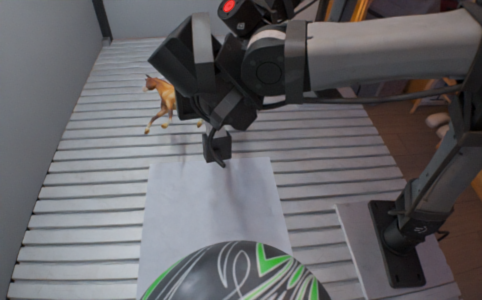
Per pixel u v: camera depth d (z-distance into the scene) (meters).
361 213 0.563
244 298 0.232
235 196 0.591
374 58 0.230
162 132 0.712
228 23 0.526
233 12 0.504
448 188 0.333
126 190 0.592
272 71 0.269
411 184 0.414
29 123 0.553
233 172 0.634
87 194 0.581
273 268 0.271
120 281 0.478
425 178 0.373
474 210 1.412
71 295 0.444
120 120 0.737
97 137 0.698
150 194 0.588
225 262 0.271
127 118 0.754
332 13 0.677
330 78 0.252
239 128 0.327
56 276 0.463
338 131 0.737
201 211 0.565
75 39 0.775
